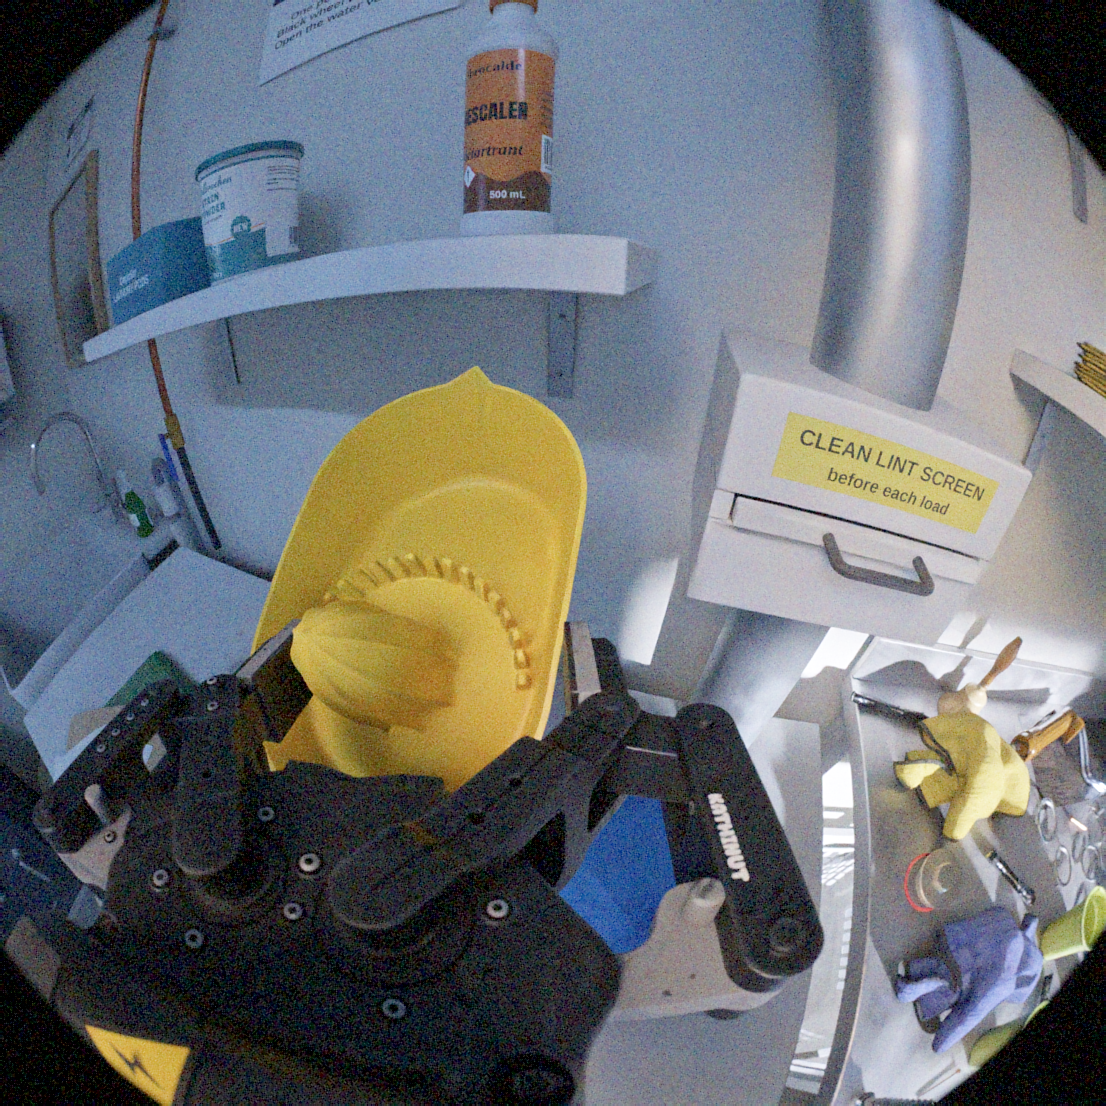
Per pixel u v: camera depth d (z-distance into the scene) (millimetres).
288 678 109
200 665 533
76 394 719
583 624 124
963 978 123
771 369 219
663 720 88
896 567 234
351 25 186
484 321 394
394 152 298
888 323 185
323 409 513
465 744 144
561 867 70
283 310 437
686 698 635
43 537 738
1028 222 136
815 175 223
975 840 272
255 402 539
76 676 457
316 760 143
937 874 246
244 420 567
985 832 274
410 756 143
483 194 221
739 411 217
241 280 213
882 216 152
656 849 387
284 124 278
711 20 151
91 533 858
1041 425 237
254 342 476
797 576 264
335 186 329
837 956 582
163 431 655
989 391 259
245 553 787
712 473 275
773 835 52
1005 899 188
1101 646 300
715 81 196
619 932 317
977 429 207
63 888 403
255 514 695
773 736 490
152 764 366
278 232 274
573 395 417
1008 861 227
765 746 480
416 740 144
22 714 618
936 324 170
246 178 219
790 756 465
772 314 313
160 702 75
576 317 366
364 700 112
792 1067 299
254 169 218
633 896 347
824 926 671
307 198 341
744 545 264
